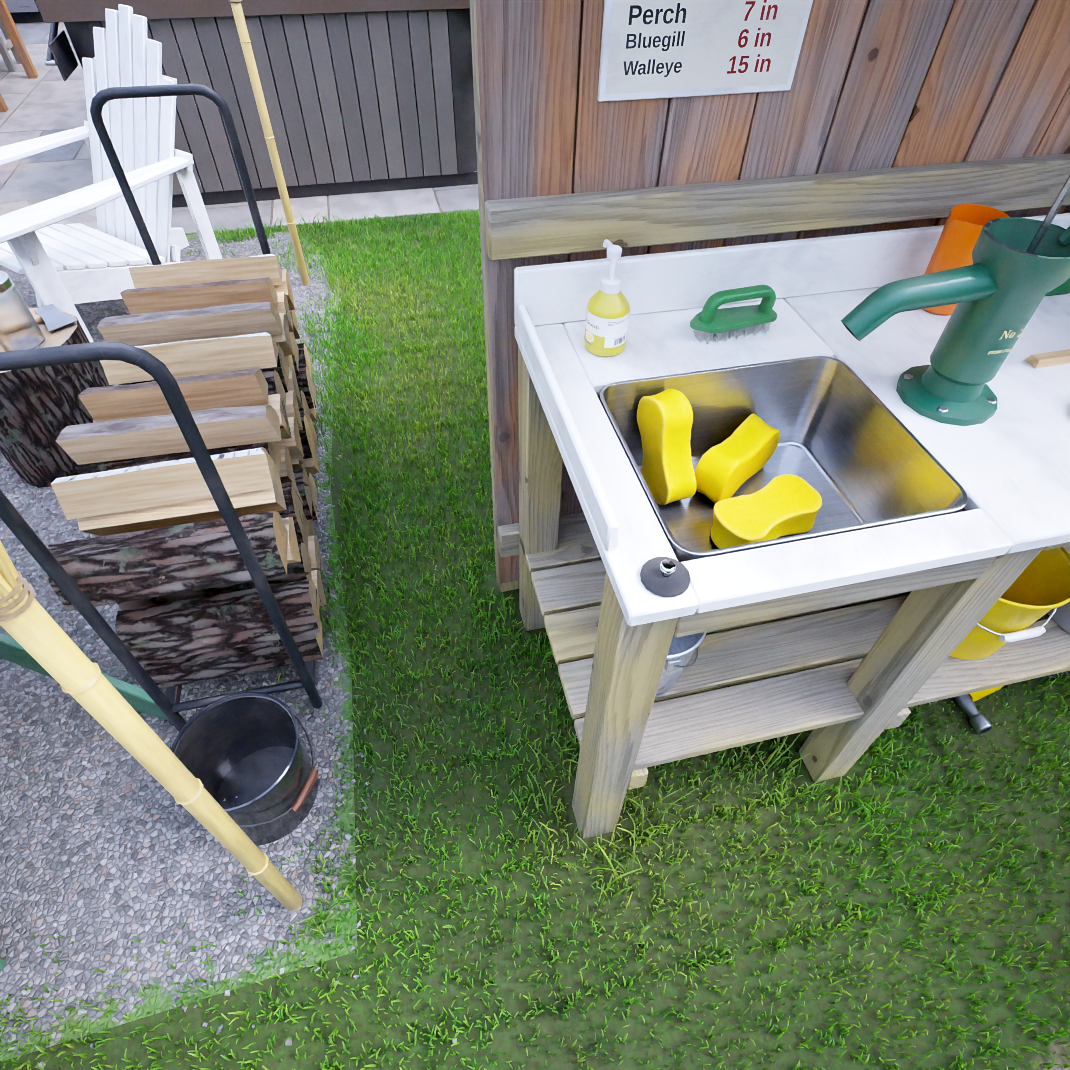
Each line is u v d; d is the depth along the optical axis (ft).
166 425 4.451
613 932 4.396
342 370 8.638
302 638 5.174
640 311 4.099
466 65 11.335
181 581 4.279
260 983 4.175
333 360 8.786
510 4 2.999
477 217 11.719
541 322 3.997
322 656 5.341
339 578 6.367
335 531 6.768
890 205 4.038
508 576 6.007
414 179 12.449
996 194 4.152
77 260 8.094
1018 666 4.585
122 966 4.256
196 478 4.286
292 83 10.915
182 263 5.992
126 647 4.472
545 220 3.624
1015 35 3.602
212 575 4.305
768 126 3.651
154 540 4.168
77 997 4.145
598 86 3.309
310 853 4.722
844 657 4.631
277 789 4.347
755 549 2.853
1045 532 2.941
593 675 3.515
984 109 3.863
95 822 4.844
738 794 5.010
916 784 5.046
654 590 2.672
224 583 4.364
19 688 5.551
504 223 3.585
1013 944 4.389
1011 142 4.046
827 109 3.657
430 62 11.137
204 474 3.540
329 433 7.793
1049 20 3.580
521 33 3.087
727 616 2.952
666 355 3.829
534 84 3.249
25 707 5.437
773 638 4.711
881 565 2.802
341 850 4.738
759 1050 3.967
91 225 11.352
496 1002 4.097
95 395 4.692
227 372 4.948
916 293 2.961
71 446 4.426
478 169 3.615
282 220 11.581
